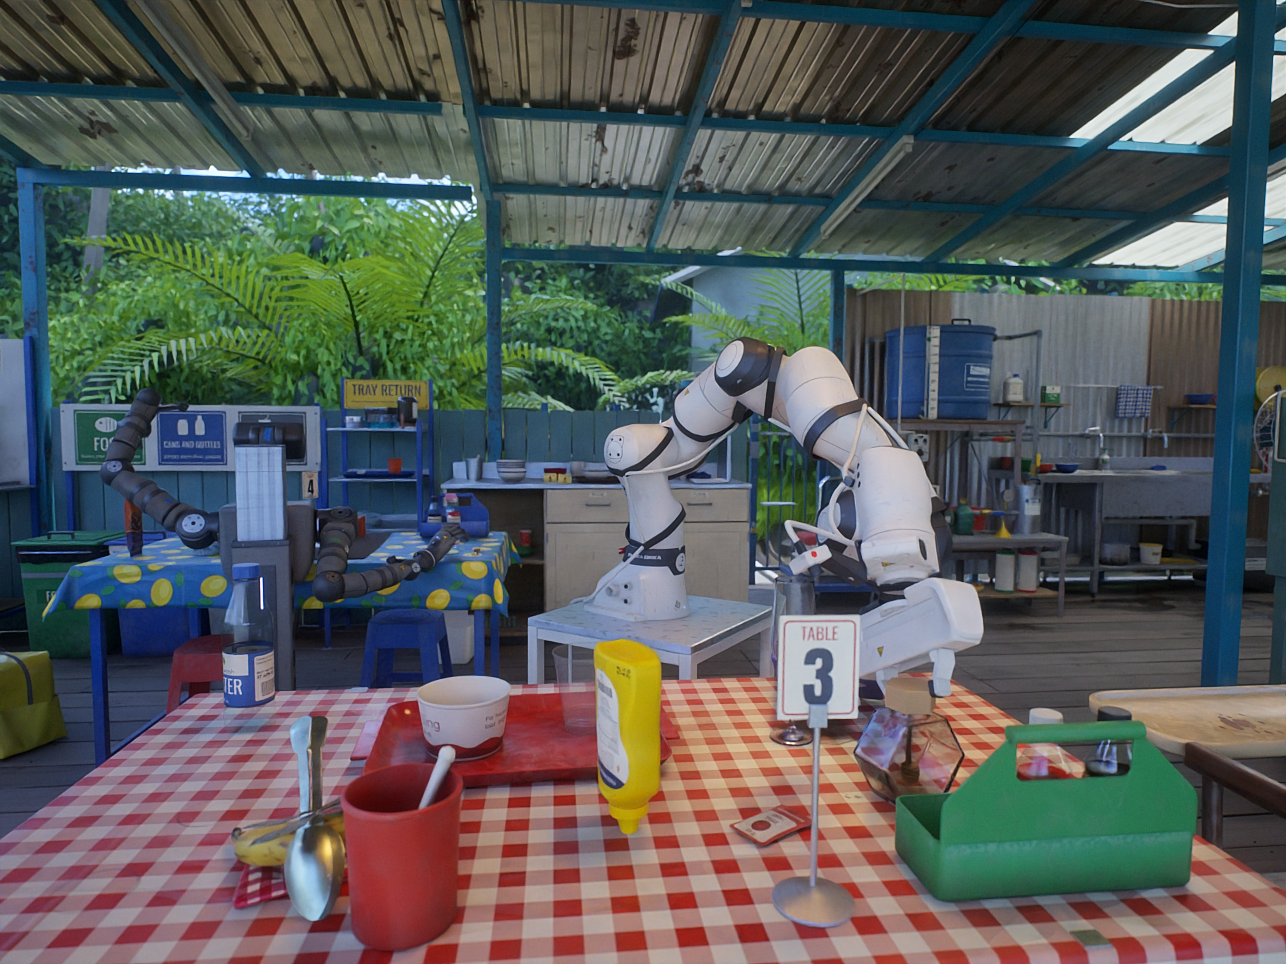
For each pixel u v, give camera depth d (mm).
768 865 753
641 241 5836
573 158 4447
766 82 3741
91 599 2310
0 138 4001
